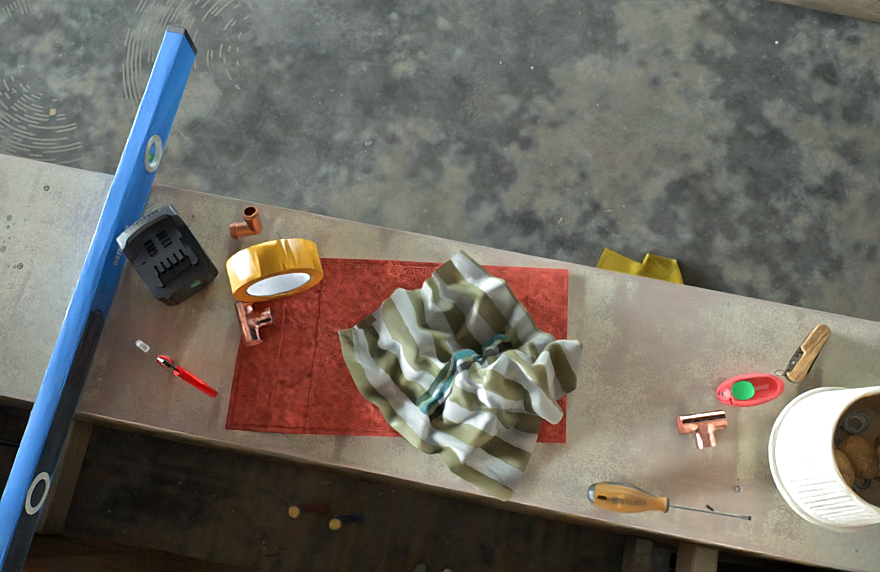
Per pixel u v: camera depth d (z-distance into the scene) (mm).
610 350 1099
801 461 979
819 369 1094
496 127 2227
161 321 1109
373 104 2243
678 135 2222
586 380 1090
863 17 2296
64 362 1035
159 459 2017
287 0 2319
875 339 1103
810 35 2294
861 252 2144
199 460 2016
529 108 2240
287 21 2303
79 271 1125
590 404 1082
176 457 2018
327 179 2191
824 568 1192
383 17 2306
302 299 1112
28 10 2312
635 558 1687
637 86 2256
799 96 2250
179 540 1971
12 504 992
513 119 2233
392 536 1974
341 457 1066
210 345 1101
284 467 2013
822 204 2175
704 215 2168
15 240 1135
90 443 2026
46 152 2209
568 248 2146
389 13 2310
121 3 2317
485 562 1960
